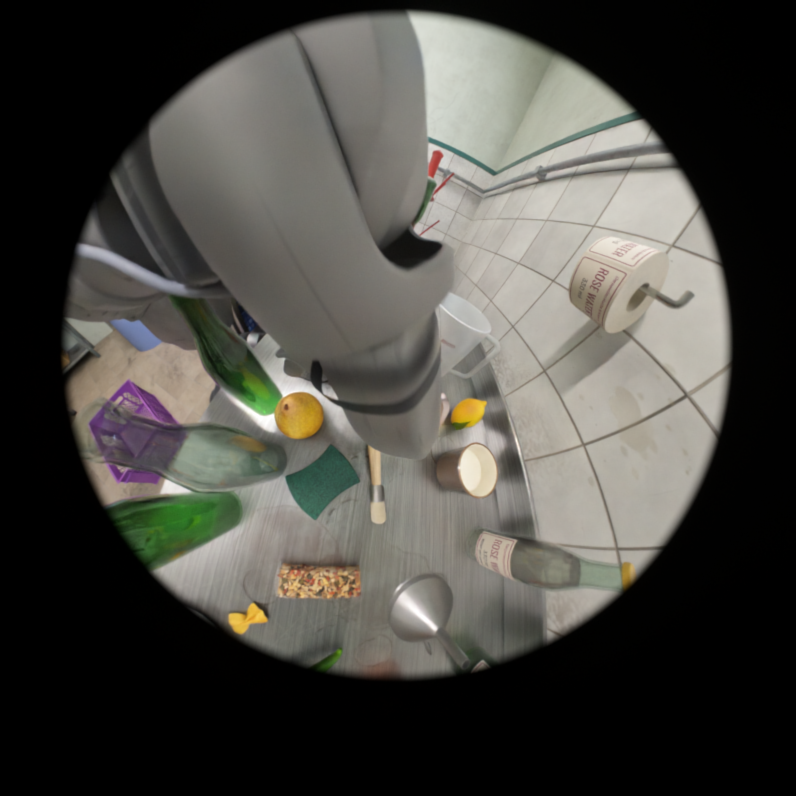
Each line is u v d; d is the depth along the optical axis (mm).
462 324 209
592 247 79
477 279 532
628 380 76
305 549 82
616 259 56
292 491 116
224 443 126
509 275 360
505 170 373
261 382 214
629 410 66
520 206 313
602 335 121
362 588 62
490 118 247
